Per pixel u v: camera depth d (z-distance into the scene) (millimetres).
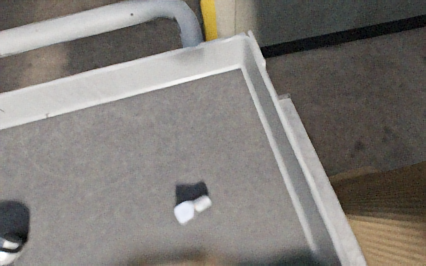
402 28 1267
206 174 191
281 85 1205
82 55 1390
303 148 207
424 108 1096
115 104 225
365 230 316
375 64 1216
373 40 1281
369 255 321
